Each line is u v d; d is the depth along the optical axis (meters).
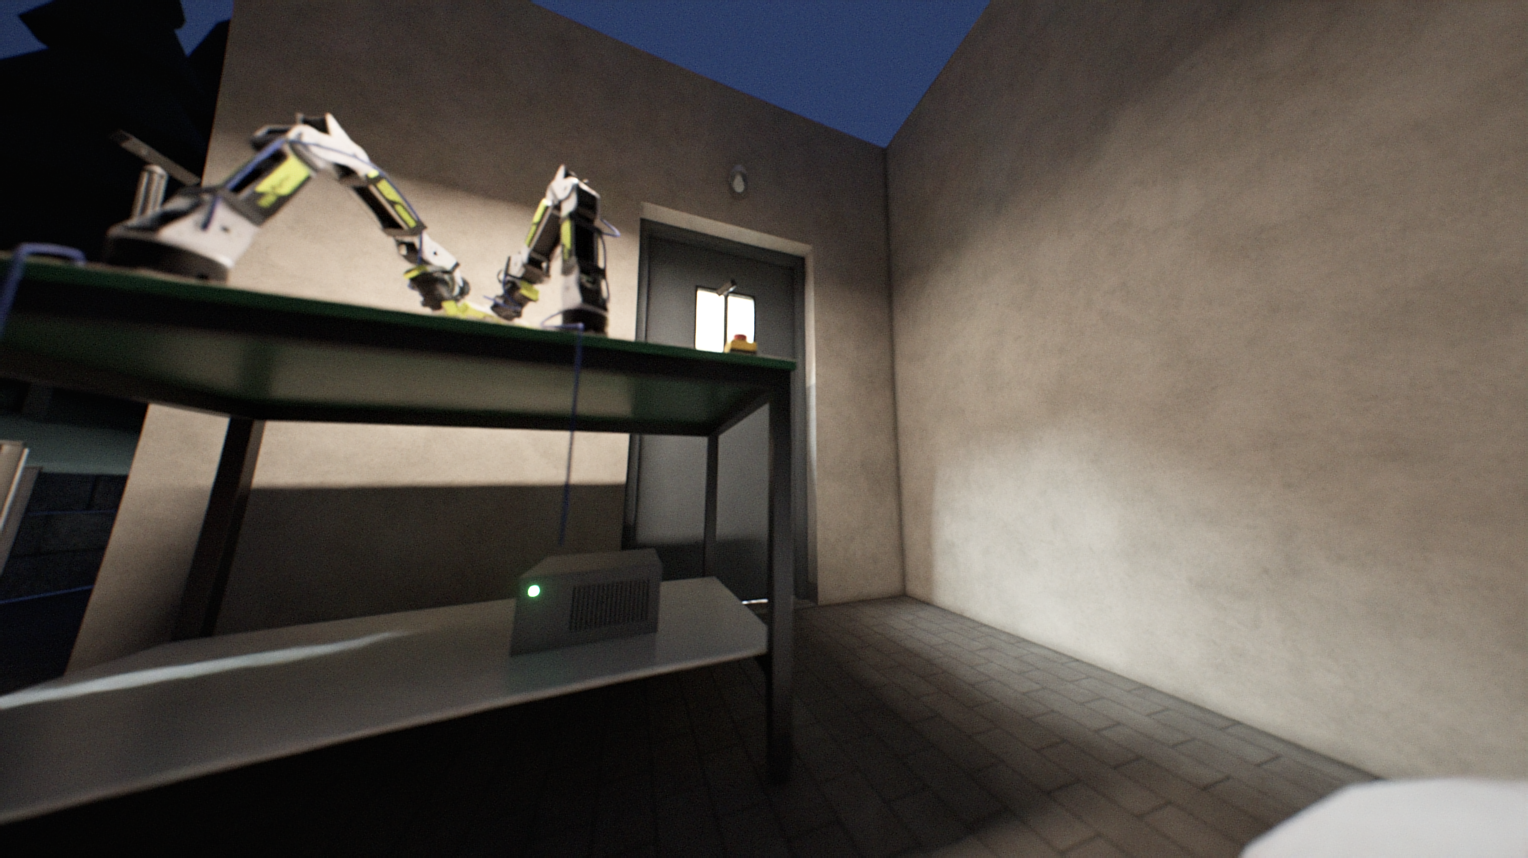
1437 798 0.437
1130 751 0.986
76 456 4.493
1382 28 1.006
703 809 0.809
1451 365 0.891
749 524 2.290
